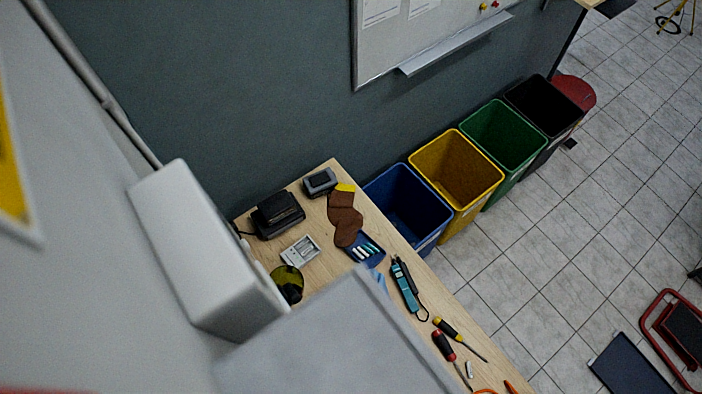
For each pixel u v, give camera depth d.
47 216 0.196
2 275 0.130
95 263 0.223
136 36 0.718
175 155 1.029
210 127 1.036
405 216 2.256
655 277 2.088
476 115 2.064
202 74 0.890
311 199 1.389
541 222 2.287
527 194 2.380
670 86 2.804
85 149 0.347
